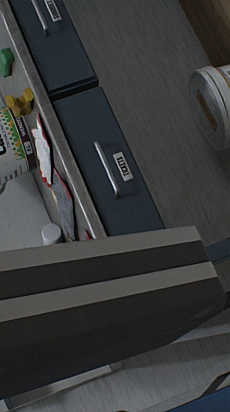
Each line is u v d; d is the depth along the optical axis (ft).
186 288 0.480
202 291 0.488
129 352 0.501
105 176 6.445
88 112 6.639
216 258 6.304
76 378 7.941
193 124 9.075
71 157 6.448
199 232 8.627
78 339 0.415
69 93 6.830
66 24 6.931
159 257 0.479
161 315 0.458
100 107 6.659
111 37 9.434
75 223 6.902
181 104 9.158
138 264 0.465
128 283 0.453
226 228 8.655
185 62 9.355
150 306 0.455
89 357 0.456
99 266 0.445
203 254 0.505
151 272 0.469
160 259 0.478
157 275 0.470
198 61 9.367
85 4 9.584
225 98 7.507
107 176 6.446
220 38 8.708
